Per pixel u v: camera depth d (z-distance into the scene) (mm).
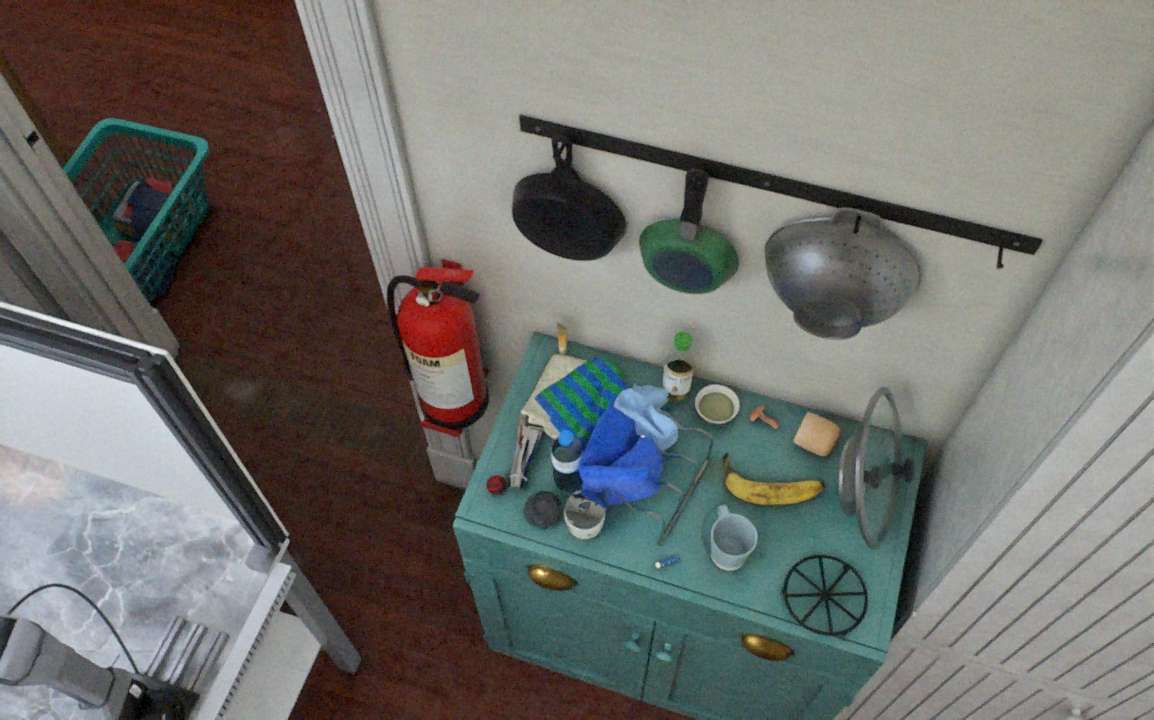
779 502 1877
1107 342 1168
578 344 2092
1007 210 1425
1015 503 1395
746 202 1584
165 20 3948
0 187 2315
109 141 3621
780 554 1853
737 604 1806
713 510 1899
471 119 1632
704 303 1838
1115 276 1207
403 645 2678
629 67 1434
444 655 2663
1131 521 1340
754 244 1660
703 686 2256
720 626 1869
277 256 3347
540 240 1754
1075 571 1496
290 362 3135
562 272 1903
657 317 1924
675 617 1909
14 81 3019
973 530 1543
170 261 3290
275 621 2477
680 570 1839
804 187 1506
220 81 3772
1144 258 1124
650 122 1509
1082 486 1308
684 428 1900
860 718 2413
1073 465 1276
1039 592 1588
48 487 2014
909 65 1281
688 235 1602
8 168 2292
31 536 1961
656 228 1651
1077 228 1411
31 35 3912
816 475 1934
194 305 3249
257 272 3314
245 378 3102
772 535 1872
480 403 2214
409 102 1647
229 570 1921
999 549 1516
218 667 1827
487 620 2355
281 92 3739
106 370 1412
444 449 2742
